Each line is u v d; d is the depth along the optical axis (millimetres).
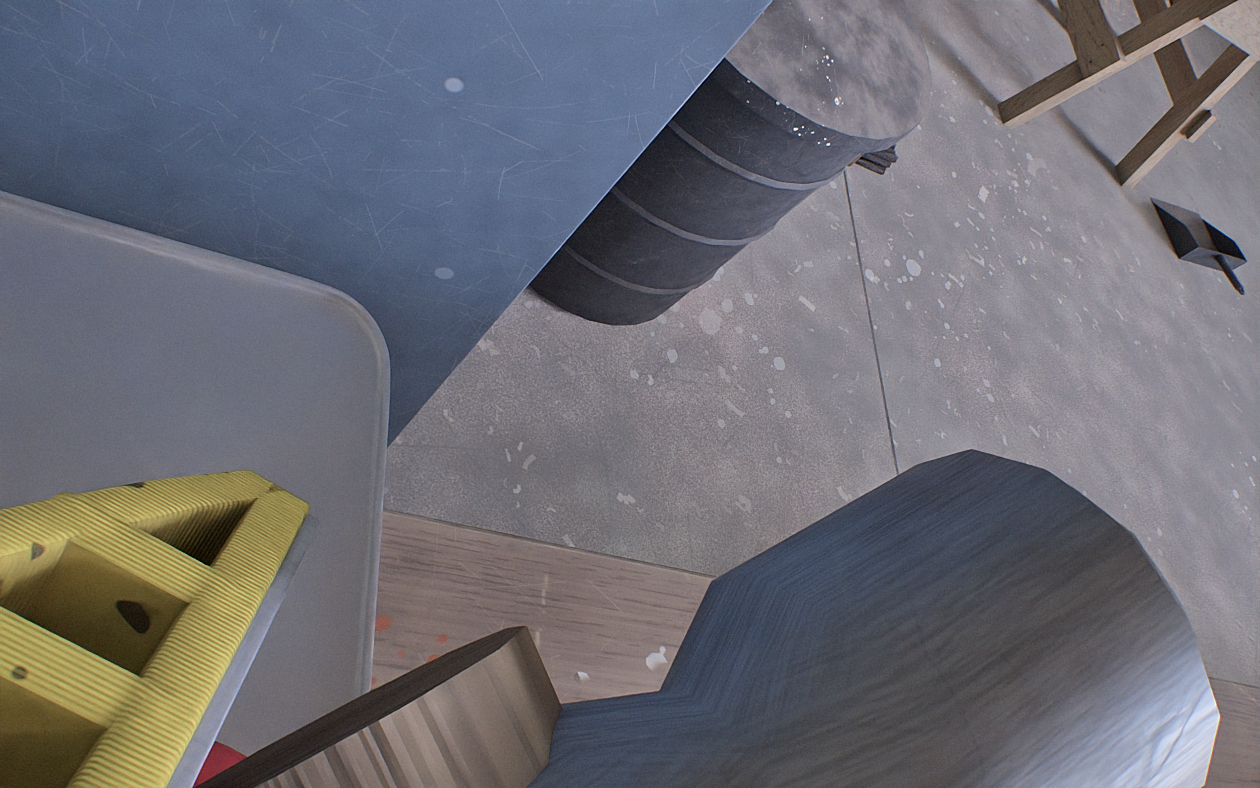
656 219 1431
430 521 365
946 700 67
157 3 400
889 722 67
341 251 526
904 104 1365
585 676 370
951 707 67
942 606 71
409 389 638
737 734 70
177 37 413
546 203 502
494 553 373
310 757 59
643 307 1633
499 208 504
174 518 63
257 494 70
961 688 68
